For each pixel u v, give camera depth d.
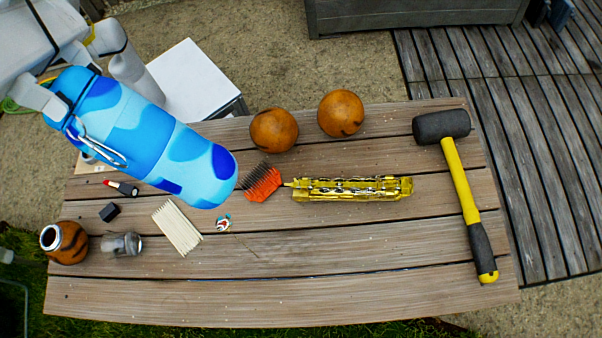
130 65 0.842
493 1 1.533
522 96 1.473
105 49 0.768
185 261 0.586
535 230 1.196
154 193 0.659
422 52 1.666
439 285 0.513
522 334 1.030
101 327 1.207
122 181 0.681
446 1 1.555
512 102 1.478
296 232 0.587
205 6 2.084
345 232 0.576
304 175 0.635
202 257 0.586
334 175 0.627
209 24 1.987
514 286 0.491
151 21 2.101
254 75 1.735
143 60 1.923
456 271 0.519
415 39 1.713
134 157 0.301
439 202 0.577
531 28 1.671
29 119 1.861
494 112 1.453
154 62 1.128
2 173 1.692
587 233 1.140
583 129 1.350
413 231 0.560
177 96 1.035
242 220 0.609
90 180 0.694
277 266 0.563
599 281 1.053
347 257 0.555
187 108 1.006
